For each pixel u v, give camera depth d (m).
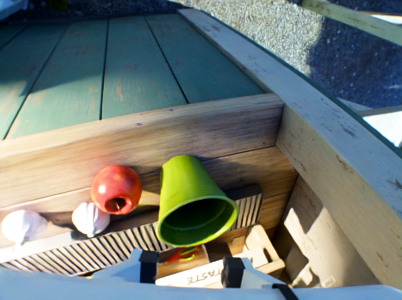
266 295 0.084
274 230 0.711
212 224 0.373
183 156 0.360
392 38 0.722
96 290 0.069
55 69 0.463
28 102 0.362
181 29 0.704
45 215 0.343
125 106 0.356
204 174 0.337
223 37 0.607
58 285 0.067
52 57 0.515
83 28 0.713
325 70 1.432
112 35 0.645
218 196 0.290
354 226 0.287
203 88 0.409
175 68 0.469
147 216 0.422
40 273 0.071
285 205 0.617
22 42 0.595
